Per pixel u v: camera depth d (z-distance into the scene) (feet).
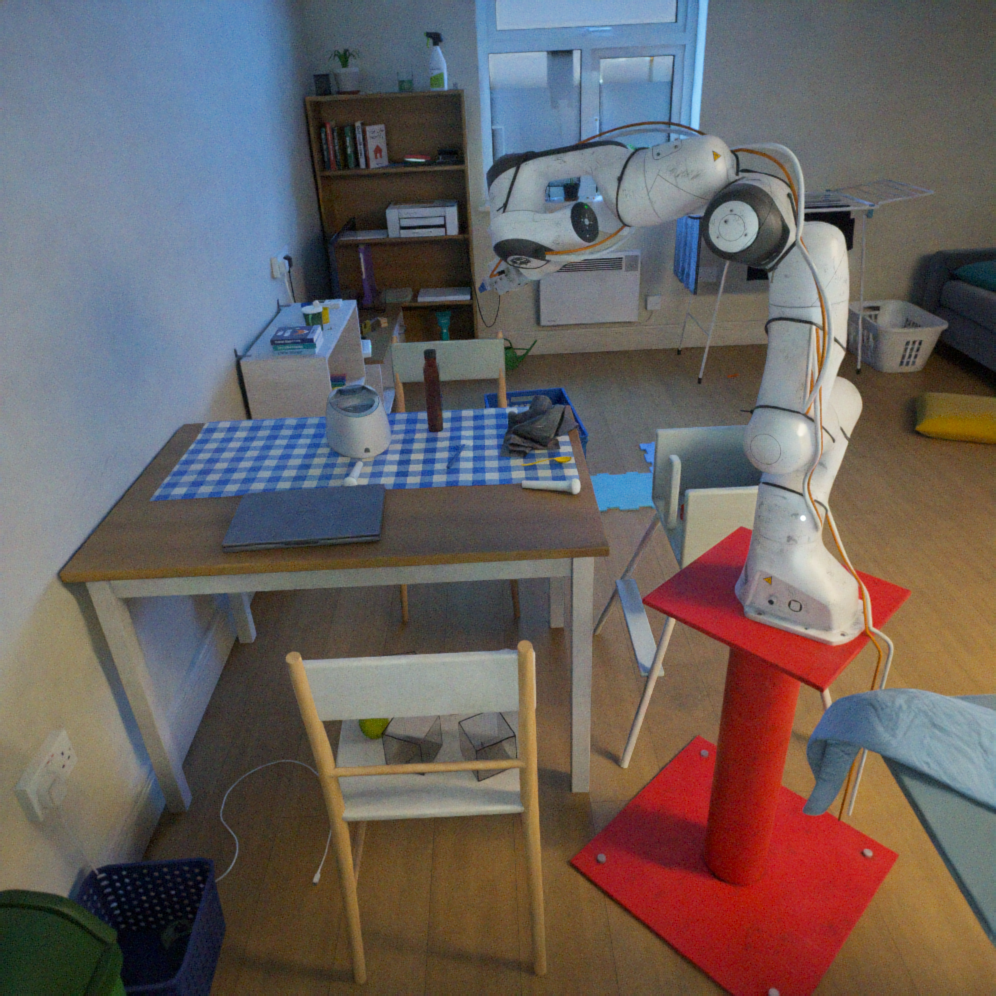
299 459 6.407
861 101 13.954
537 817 4.505
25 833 4.633
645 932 5.276
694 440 6.628
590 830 5.997
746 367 14.840
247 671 7.777
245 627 8.067
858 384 13.844
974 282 13.760
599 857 5.707
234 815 6.256
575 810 6.164
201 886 5.702
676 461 6.087
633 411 13.188
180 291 7.365
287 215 11.507
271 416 9.070
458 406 13.707
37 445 4.945
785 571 4.220
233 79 9.275
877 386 13.724
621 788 6.333
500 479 5.948
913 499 10.218
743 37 13.422
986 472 10.785
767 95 13.867
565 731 6.901
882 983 4.924
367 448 6.337
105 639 5.670
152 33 7.013
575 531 5.243
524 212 4.223
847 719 3.210
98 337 5.781
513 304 15.562
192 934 4.712
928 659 7.524
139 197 6.585
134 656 5.539
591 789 6.336
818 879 5.519
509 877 5.676
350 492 5.704
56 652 5.043
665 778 6.353
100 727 5.541
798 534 4.135
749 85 13.782
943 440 11.722
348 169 13.494
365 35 13.258
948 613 8.125
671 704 7.138
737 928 5.232
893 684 7.246
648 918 5.319
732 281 15.456
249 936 5.365
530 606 8.525
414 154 13.400
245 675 7.726
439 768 4.240
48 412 5.085
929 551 9.143
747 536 5.110
